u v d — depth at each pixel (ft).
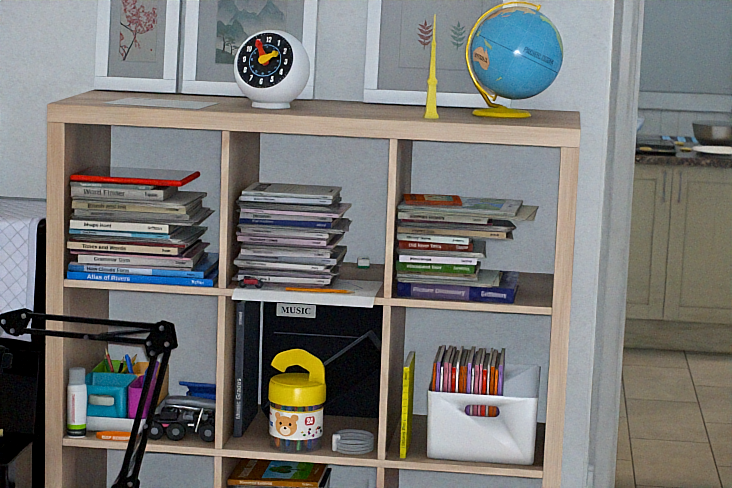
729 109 34.156
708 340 27.002
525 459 12.387
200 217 12.544
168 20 13.262
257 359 13.364
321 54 13.346
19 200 13.480
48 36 13.559
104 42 13.318
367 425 13.277
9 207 13.160
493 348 13.563
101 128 13.269
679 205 26.541
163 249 12.353
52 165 12.330
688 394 24.465
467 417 12.377
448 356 12.547
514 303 12.196
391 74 13.090
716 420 23.172
